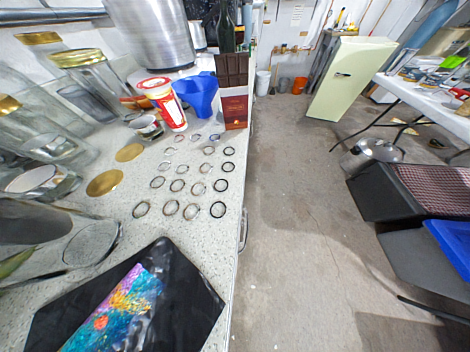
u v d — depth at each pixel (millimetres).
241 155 253
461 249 533
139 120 277
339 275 778
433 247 607
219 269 144
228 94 232
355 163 1135
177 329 111
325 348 615
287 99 2255
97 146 286
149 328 115
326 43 1831
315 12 1752
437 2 1583
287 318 679
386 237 825
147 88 214
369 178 939
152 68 364
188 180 220
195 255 153
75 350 97
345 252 849
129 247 160
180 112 283
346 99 1491
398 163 866
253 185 1192
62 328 117
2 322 124
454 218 657
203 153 260
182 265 143
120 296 114
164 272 138
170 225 175
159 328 117
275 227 959
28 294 136
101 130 325
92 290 132
